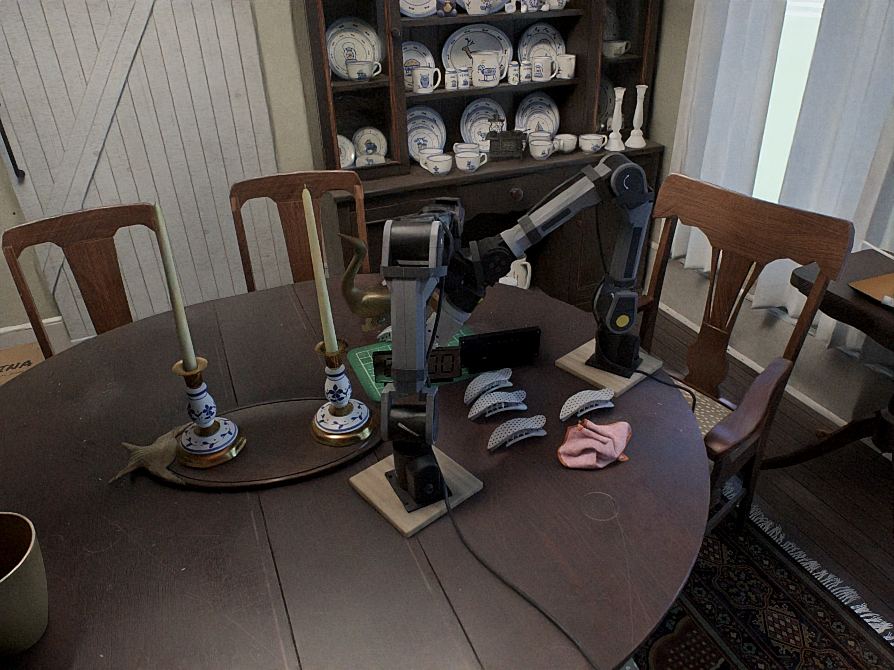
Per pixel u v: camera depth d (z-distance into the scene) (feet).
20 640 2.617
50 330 8.646
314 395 4.278
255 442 3.801
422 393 3.183
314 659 2.643
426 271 2.982
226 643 2.713
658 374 4.365
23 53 6.971
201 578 3.012
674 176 5.570
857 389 7.336
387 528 3.256
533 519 3.278
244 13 7.686
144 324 5.202
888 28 5.840
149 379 4.499
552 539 3.160
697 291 9.489
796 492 6.707
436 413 3.230
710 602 5.574
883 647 5.118
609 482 3.489
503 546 3.133
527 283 9.963
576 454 3.643
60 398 4.326
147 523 3.322
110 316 5.718
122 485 3.574
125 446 3.807
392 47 7.467
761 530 6.253
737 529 6.228
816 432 7.458
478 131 9.061
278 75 8.369
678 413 3.990
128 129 7.768
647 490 3.427
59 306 8.408
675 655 5.158
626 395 4.170
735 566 5.895
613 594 2.872
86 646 2.707
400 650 2.670
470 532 3.216
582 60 8.724
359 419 3.802
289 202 6.233
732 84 7.636
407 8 7.909
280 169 8.960
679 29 8.668
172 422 4.064
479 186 8.394
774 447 7.333
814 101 6.600
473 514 3.321
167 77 7.695
